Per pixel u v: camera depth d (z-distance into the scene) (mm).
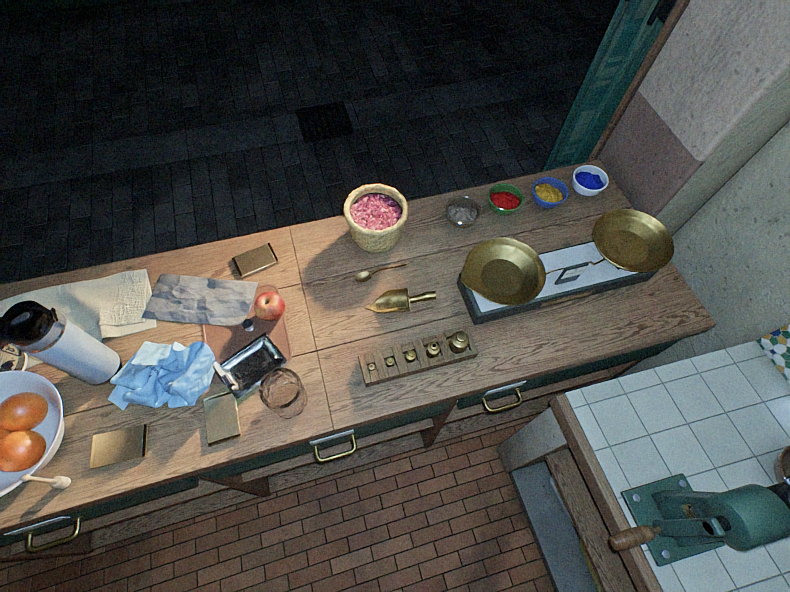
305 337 1024
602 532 1254
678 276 1116
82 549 1455
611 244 1033
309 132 2601
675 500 886
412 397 961
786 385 1092
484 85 2817
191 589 1542
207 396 957
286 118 2652
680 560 915
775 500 719
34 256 2164
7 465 826
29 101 2666
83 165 2447
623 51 1211
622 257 1016
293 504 1659
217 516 1640
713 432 1035
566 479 1317
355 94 2755
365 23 3101
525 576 1564
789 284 1048
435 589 1542
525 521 1643
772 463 1007
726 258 1182
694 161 1035
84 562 1573
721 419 1050
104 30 3001
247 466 1004
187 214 2297
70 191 2360
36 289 1075
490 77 2857
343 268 1115
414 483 1704
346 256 1132
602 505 983
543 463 1691
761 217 1072
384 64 2896
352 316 1051
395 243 1127
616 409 1056
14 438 837
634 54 1143
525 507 1621
